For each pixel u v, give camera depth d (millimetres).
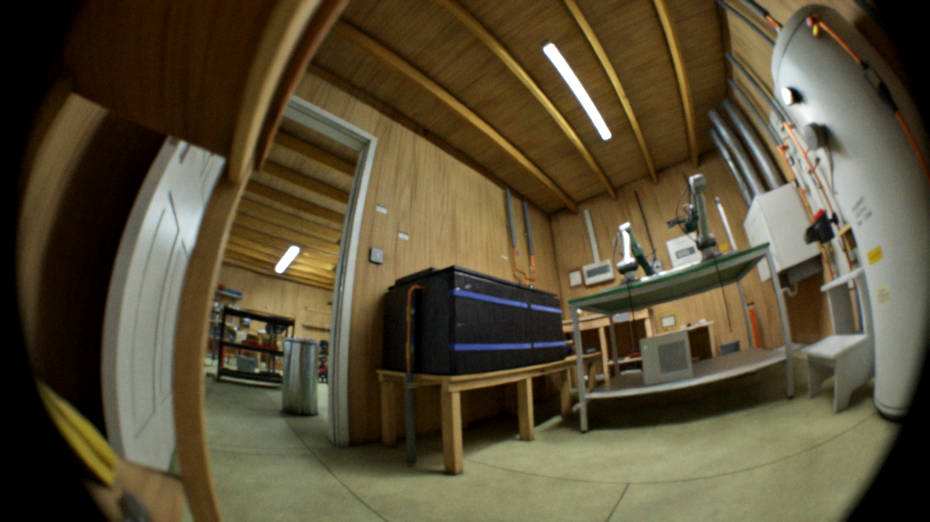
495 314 1349
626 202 3301
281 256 4855
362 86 1937
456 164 2665
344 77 1825
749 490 261
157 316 416
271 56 159
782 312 760
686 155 2751
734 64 1238
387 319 1488
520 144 2714
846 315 420
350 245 1545
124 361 180
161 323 444
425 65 1831
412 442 988
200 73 189
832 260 770
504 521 514
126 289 212
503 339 1334
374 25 1464
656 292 1581
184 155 385
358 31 1449
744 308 1461
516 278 2855
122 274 207
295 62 228
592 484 662
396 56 1689
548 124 2454
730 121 2036
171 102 202
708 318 2238
